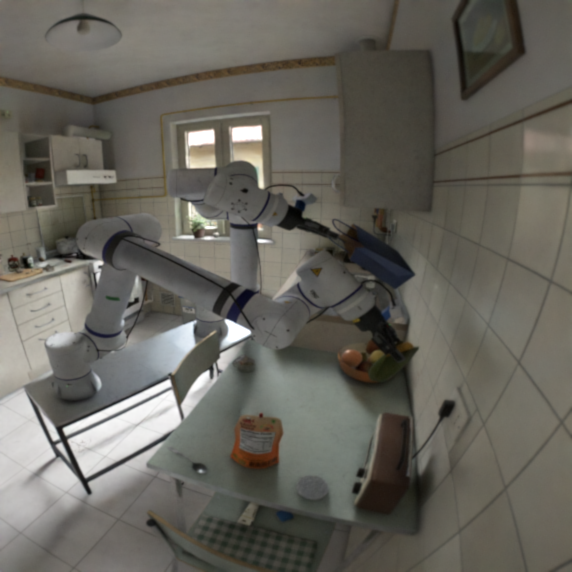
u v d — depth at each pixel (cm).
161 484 130.6
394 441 57.1
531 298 33.9
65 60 192.6
